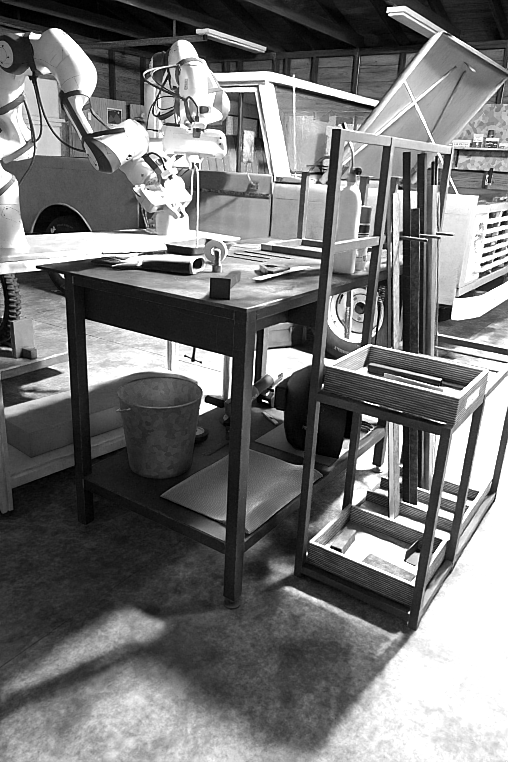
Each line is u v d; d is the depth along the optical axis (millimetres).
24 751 1308
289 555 2009
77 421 1935
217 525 1772
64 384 3376
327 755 1335
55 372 3551
